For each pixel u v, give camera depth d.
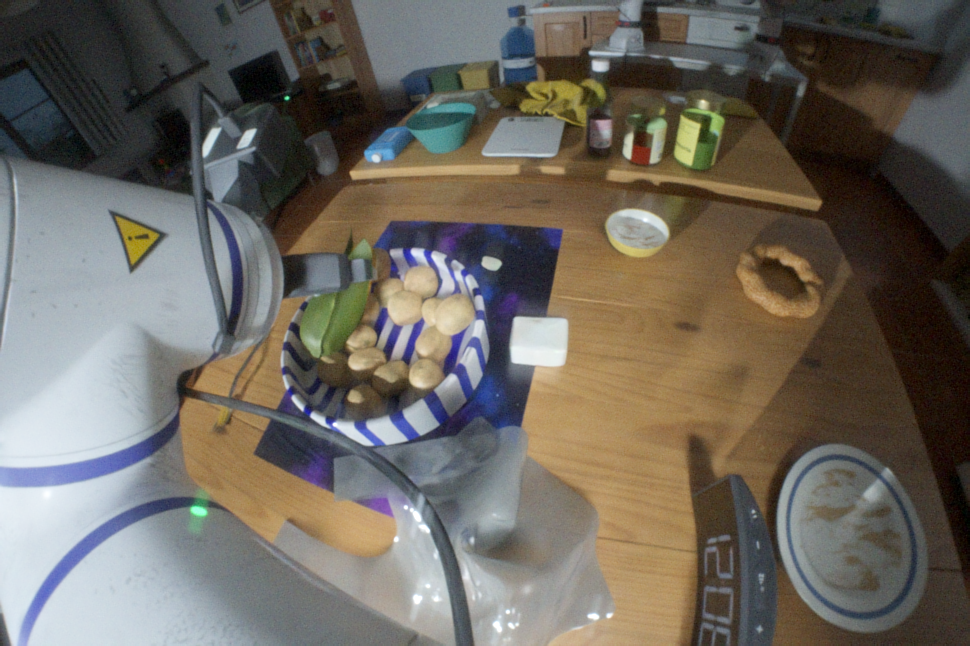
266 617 0.069
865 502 0.238
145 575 0.067
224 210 0.166
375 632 0.078
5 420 0.064
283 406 0.461
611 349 0.430
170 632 0.056
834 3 1.316
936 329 0.933
